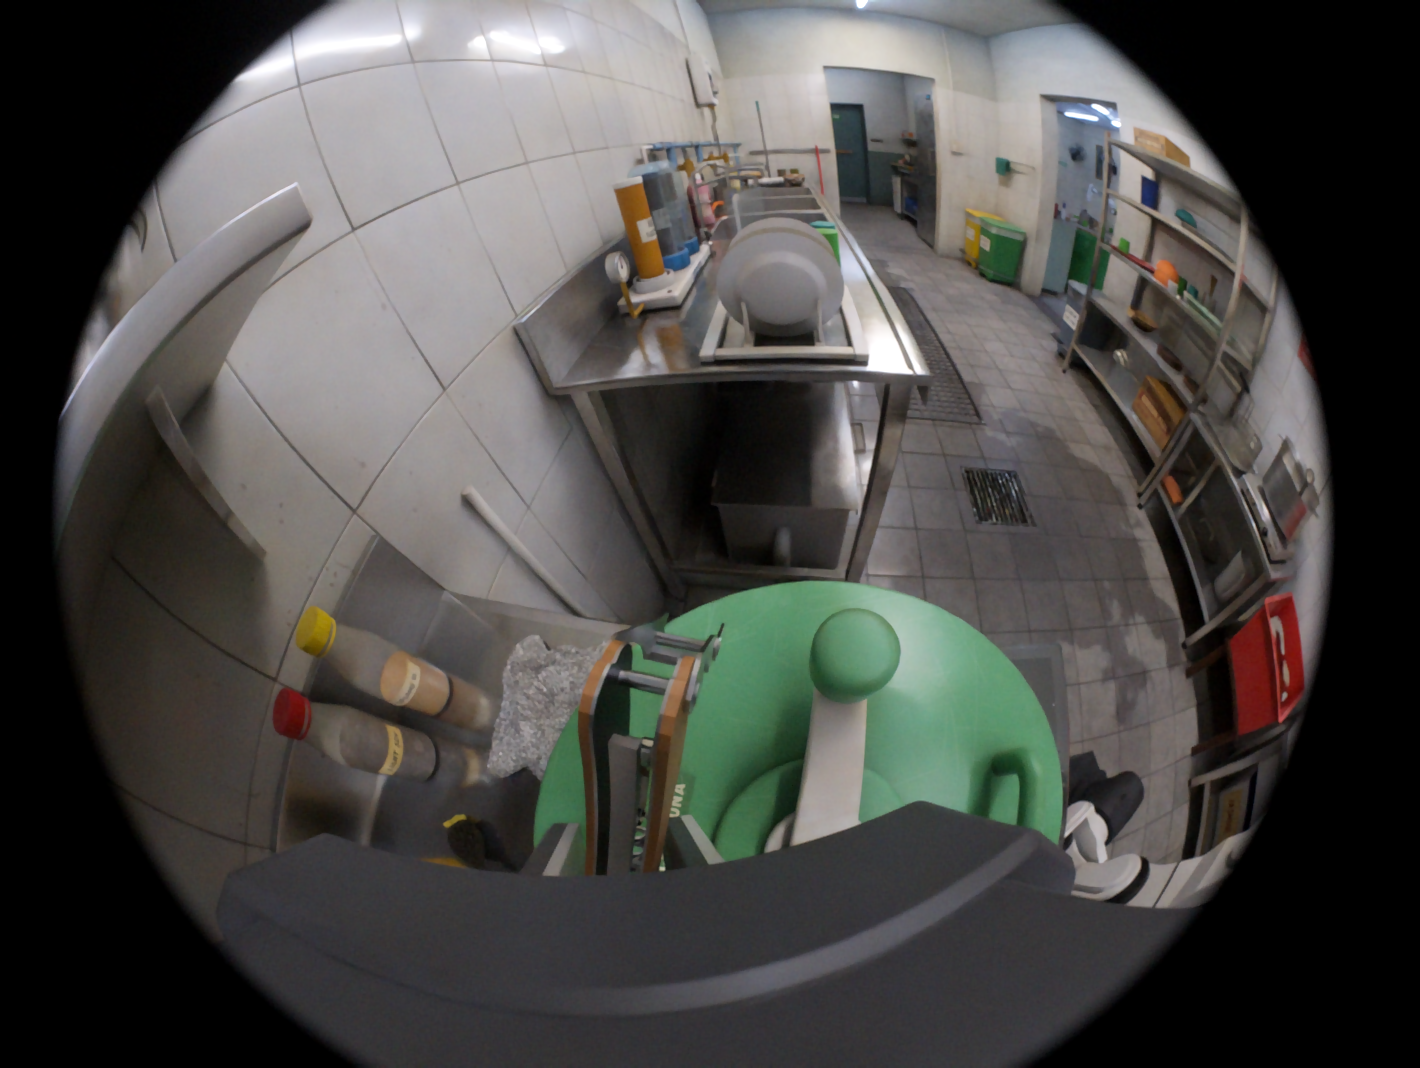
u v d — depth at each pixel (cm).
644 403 107.5
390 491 36.3
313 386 24.7
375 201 23.8
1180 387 66.5
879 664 10.4
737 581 124.7
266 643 20.3
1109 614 87.0
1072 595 96.7
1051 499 120.5
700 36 124.3
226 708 14.2
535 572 63.0
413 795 27.3
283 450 22.6
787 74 182.2
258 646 19.4
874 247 324.4
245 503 18.9
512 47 26.6
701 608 20.3
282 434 22.2
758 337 60.4
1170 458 77.7
